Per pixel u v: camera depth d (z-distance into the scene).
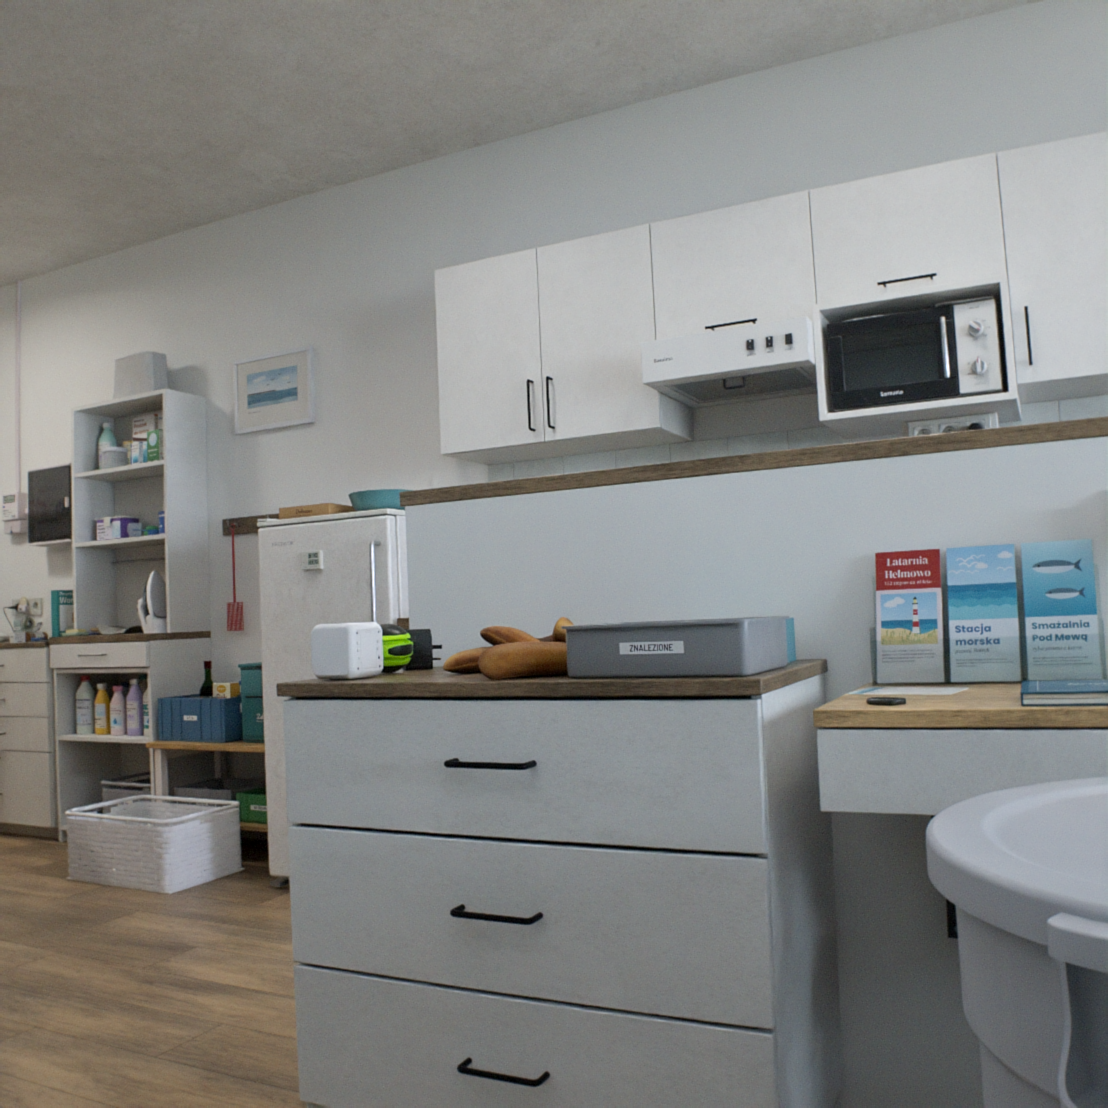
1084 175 2.644
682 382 3.046
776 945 1.318
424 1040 1.518
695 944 1.336
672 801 1.356
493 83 3.410
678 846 1.351
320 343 4.184
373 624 1.701
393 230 4.039
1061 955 0.601
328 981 1.600
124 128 3.571
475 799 1.490
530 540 1.927
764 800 1.310
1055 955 0.605
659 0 2.964
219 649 4.380
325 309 4.178
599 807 1.403
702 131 3.475
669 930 1.352
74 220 4.358
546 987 1.430
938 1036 1.577
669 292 3.161
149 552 4.576
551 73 3.361
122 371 4.490
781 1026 1.320
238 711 3.976
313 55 3.176
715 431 3.425
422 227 3.977
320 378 4.178
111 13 2.876
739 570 1.746
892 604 1.599
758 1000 1.296
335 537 3.346
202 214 4.384
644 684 1.372
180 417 4.321
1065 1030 0.624
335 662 1.654
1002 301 2.666
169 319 4.579
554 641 1.597
